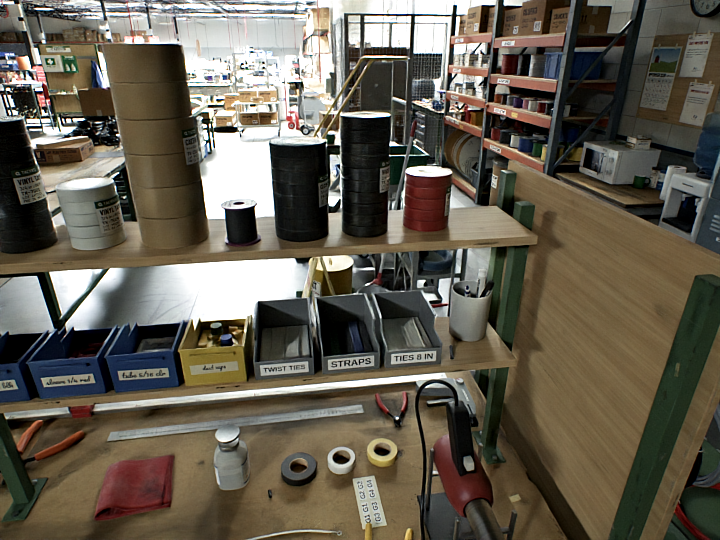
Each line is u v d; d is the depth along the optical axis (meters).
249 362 0.876
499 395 1.020
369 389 1.288
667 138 3.663
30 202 0.698
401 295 0.985
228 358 0.806
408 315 1.008
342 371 0.852
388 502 0.964
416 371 0.868
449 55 6.532
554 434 1.050
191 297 3.612
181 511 0.944
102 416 1.191
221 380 0.823
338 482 1.009
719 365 0.623
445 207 0.794
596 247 0.864
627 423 0.809
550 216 1.013
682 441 0.692
